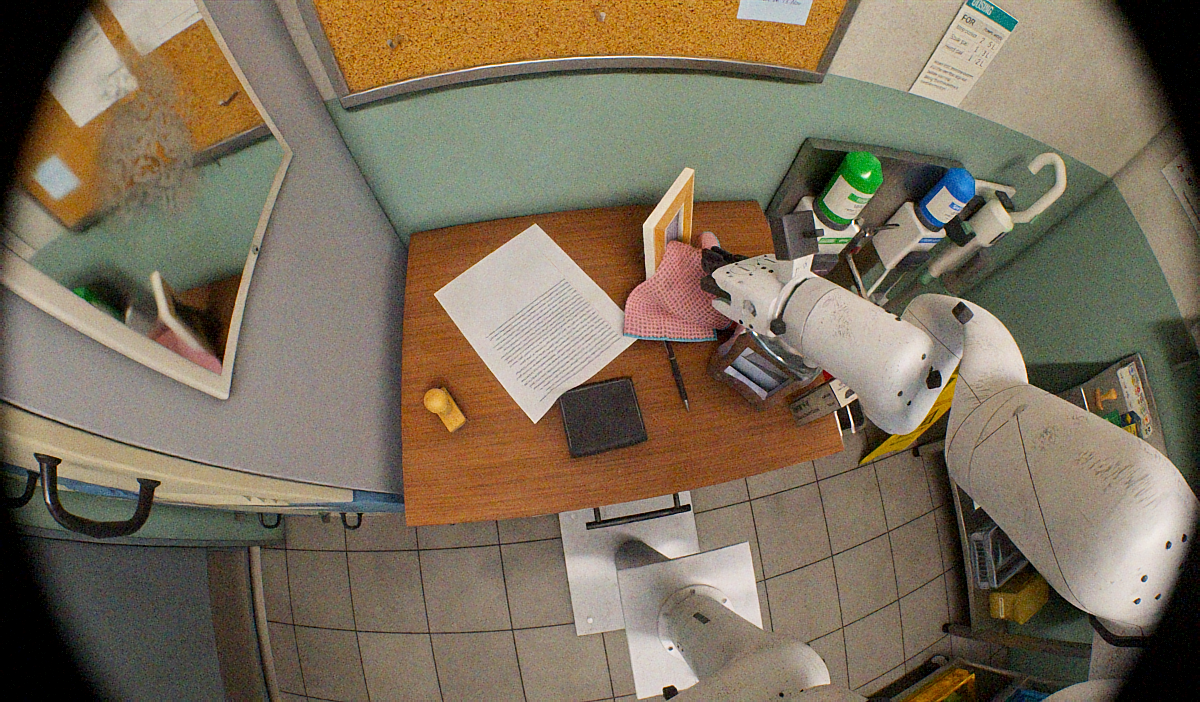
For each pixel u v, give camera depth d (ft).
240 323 0.819
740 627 1.196
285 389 1.040
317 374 1.244
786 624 3.821
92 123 0.290
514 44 1.261
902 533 4.227
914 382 0.854
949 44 1.241
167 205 0.538
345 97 1.248
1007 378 0.587
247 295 0.886
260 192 0.892
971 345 0.698
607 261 2.176
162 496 0.892
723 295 1.410
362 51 1.109
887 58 1.405
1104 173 1.999
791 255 1.119
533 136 1.763
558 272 2.131
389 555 3.904
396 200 1.944
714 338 2.026
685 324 2.030
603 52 1.358
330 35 1.000
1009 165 2.096
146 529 1.846
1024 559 3.170
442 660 3.503
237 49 0.699
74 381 0.321
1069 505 0.305
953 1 1.024
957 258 2.698
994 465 0.498
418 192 1.934
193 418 0.637
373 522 4.026
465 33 1.171
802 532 4.245
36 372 0.237
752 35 1.314
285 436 1.003
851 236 2.225
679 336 2.000
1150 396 1.832
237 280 0.805
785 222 1.091
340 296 1.469
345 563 3.803
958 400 0.661
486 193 2.060
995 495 0.483
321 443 1.202
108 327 0.395
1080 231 2.661
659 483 1.759
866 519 4.305
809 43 1.337
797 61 1.432
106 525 0.395
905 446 4.565
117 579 1.615
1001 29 1.064
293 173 1.111
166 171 0.519
